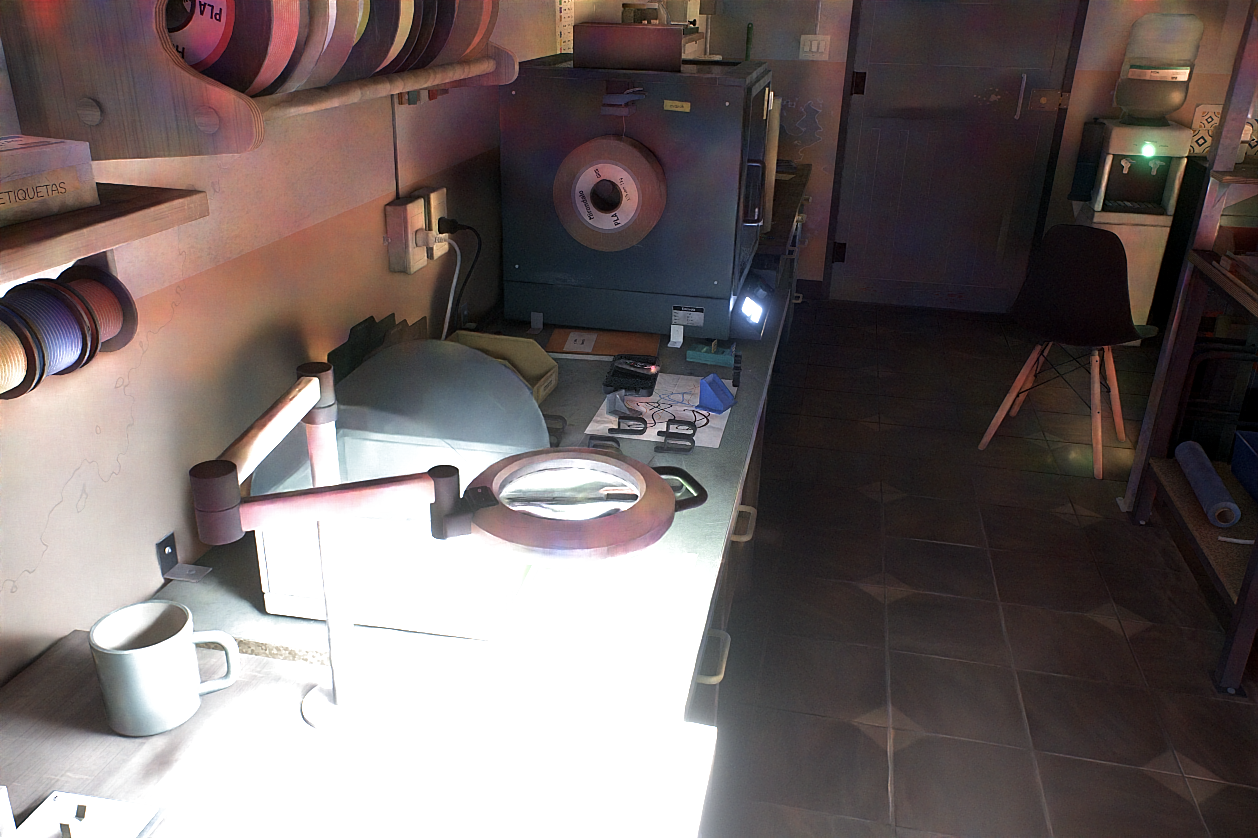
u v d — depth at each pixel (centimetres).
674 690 102.9
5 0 88.5
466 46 139.2
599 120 189.7
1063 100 469.2
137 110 89.8
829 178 504.8
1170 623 265.1
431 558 105.5
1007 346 466.9
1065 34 461.8
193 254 119.0
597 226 189.8
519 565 111.7
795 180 397.9
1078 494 331.1
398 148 169.5
